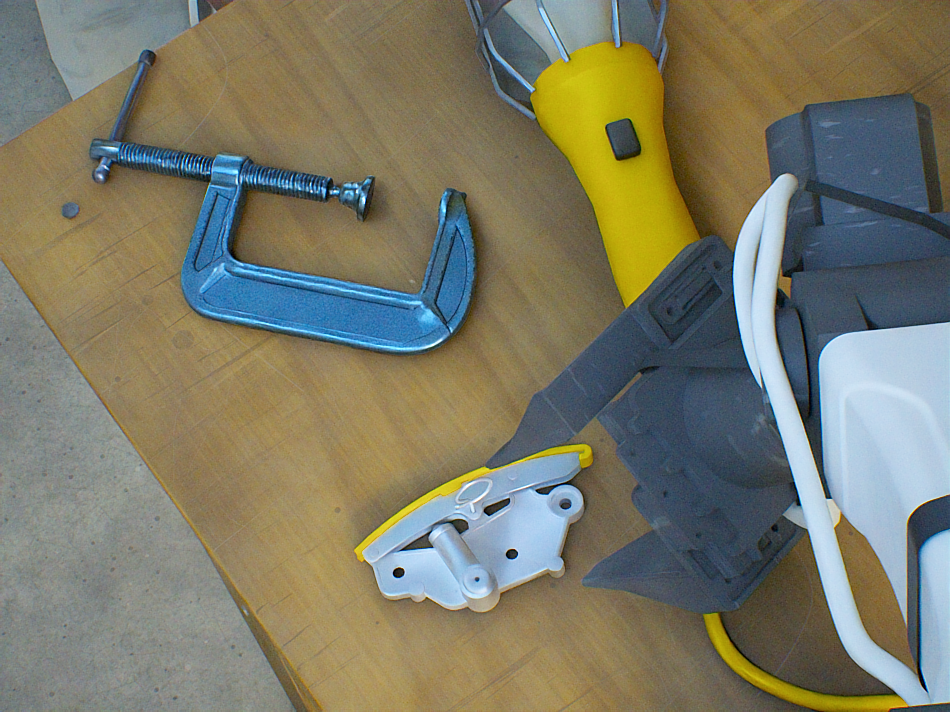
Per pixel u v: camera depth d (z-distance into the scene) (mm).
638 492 813
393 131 1052
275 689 1874
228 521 971
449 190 1009
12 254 1043
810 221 740
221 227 1027
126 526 1954
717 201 1018
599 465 965
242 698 1873
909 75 1038
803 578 933
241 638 1897
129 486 1971
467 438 977
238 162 1030
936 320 649
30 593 1935
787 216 750
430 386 991
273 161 1051
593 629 933
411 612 944
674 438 806
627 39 1049
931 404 594
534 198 1028
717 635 917
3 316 2061
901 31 1049
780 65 1047
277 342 1008
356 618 945
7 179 1062
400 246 1024
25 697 1893
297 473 978
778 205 694
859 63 1043
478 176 1036
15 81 2178
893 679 575
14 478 1986
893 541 591
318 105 1063
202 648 1896
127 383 1006
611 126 961
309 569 957
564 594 941
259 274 1012
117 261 1035
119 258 1036
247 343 1009
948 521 542
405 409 987
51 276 1035
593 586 887
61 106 2159
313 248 1028
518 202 1028
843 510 639
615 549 947
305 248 1028
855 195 713
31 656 1909
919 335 629
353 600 949
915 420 592
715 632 917
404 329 993
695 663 922
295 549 962
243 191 1034
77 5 1834
